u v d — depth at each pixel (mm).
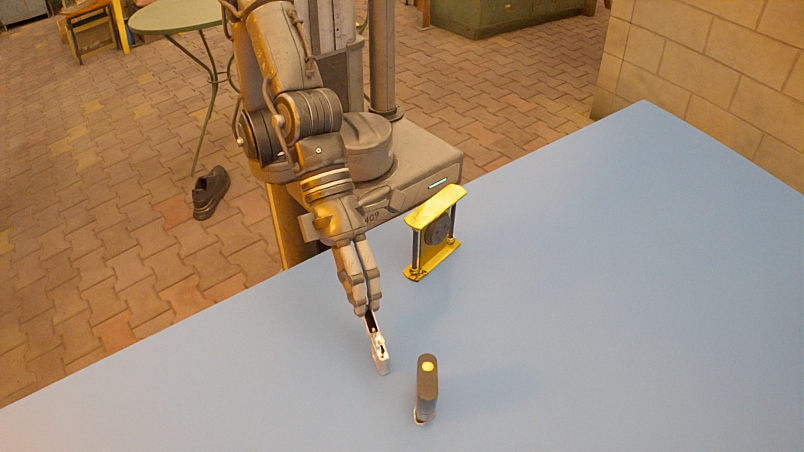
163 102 2654
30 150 2316
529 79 2855
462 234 769
